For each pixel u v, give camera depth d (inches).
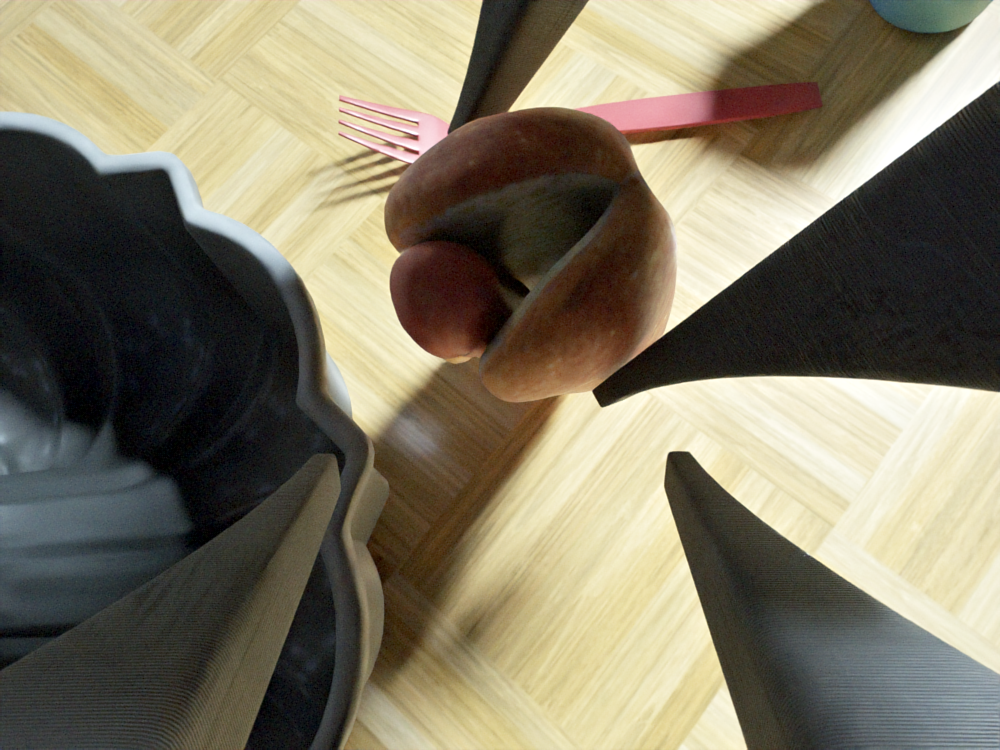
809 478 8.86
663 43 11.18
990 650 8.06
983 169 2.45
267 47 12.13
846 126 10.33
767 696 2.44
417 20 11.92
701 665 8.35
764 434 9.10
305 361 5.98
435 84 11.46
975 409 8.89
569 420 9.46
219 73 12.07
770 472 8.94
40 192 8.05
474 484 9.34
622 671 8.43
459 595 8.93
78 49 12.62
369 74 11.69
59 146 7.09
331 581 5.44
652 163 10.53
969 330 2.62
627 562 8.81
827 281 3.02
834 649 2.45
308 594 8.96
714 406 9.29
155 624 2.62
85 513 7.74
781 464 8.95
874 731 2.11
